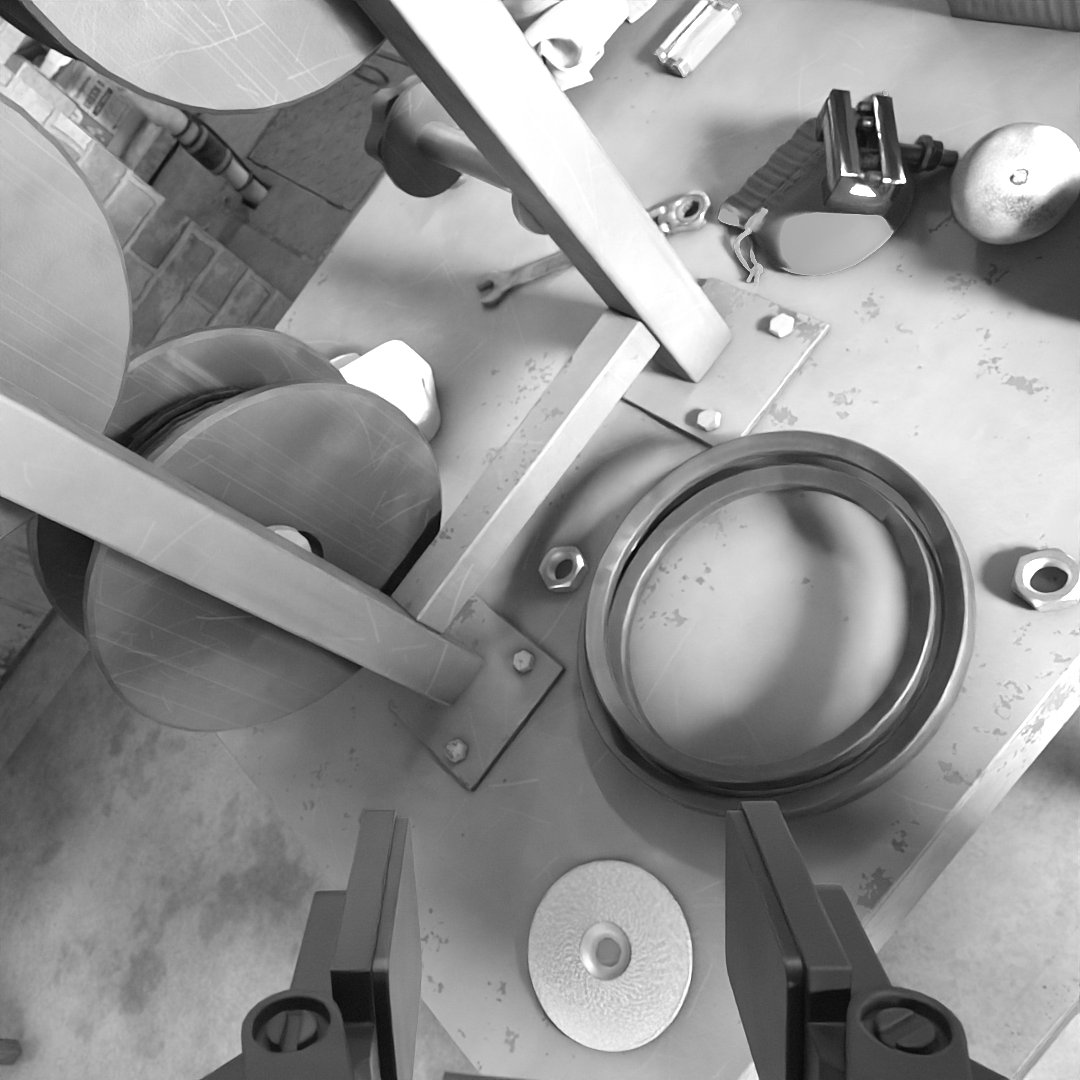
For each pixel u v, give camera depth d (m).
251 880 1.935
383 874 0.160
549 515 0.781
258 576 0.601
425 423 0.856
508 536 0.715
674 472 0.685
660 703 0.683
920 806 0.584
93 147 1.912
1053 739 1.168
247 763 0.856
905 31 0.763
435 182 0.738
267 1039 0.137
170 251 2.080
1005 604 0.596
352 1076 0.128
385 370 0.871
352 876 0.160
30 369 0.526
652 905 0.637
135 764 2.204
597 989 0.638
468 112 0.550
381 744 0.791
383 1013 0.145
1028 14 0.703
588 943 0.653
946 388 0.656
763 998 0.154
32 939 2.186
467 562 0.704
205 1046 1.864
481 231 0.924
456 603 0.718
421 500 0.720
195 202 2.828
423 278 0.943
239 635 0.685
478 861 0.714
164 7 0.483
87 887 2.154
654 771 0.639
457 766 0.742
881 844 0.588
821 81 0.786
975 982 1.131
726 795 0.625
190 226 2.079
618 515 0.749
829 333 0.711
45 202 0.493
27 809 2.337
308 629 0.643
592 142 0.590
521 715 0.729
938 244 0.692
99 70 0.482
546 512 0.783
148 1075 1.909
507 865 0.702
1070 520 0.594
